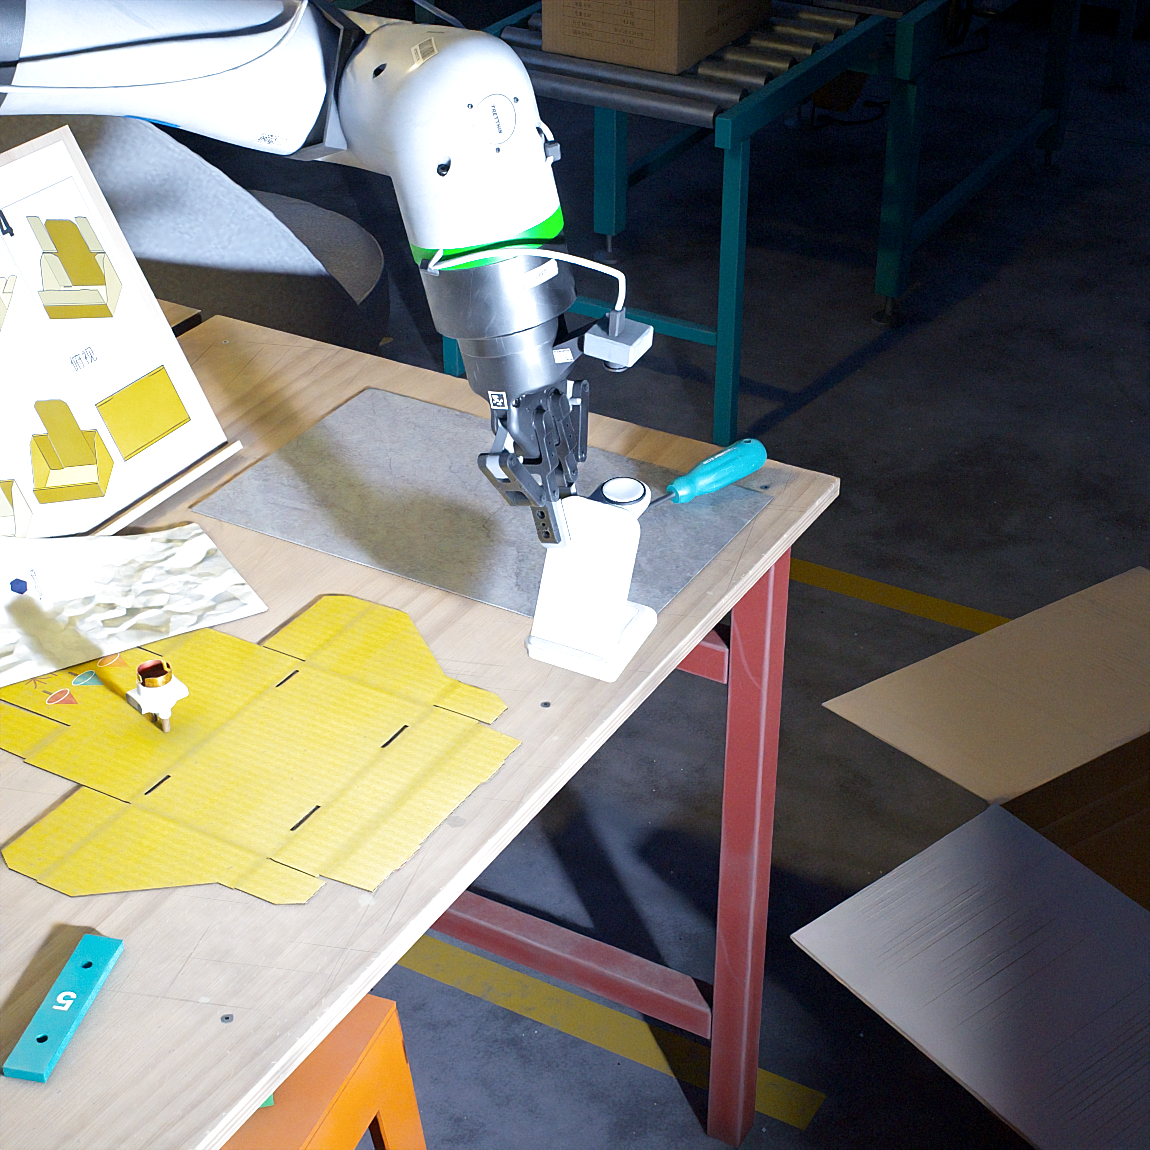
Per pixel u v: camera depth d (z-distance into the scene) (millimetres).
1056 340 3967
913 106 3783
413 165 1329
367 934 1337
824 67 3477
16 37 1259
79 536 1737
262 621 1652
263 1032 1262
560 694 1567
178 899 1366
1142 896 2494
